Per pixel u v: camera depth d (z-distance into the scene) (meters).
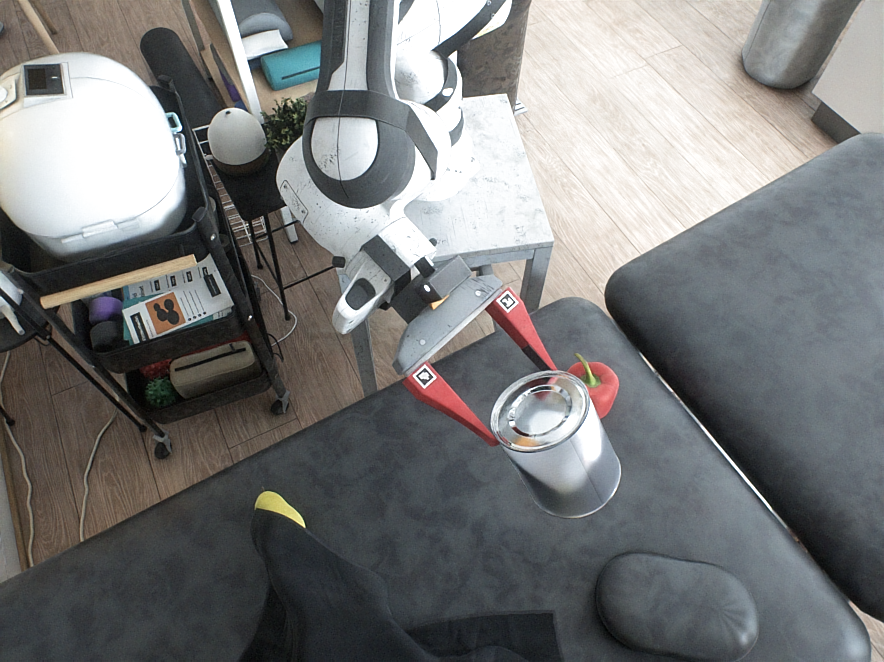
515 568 0.891
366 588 0.812
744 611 0.811
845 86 2.218
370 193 0.572
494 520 0.924
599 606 0.831
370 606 0.769
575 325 1.094
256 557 0.897
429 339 0.669
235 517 0.927
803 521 0.951
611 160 2.301
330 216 0.665
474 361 1.062
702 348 1.068
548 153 2.317
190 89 2.265
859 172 1.212
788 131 2.380
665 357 1.087
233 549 0.903
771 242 1.150
